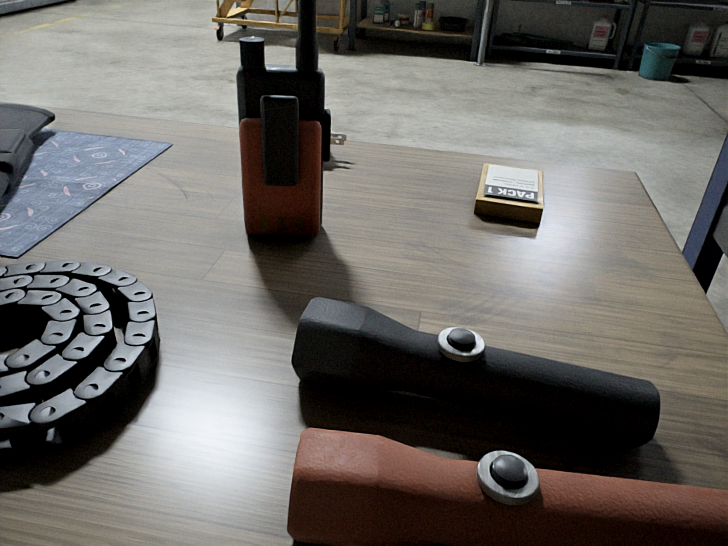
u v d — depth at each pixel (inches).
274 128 15.29
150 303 13.10
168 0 290.56
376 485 8.38
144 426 11.06
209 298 14.67
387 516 8.40
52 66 173.91
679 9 213.68
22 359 11.35
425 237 17.98
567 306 15.21
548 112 160.85
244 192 16.50
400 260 16.74
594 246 18.07
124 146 22.87
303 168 16.19
